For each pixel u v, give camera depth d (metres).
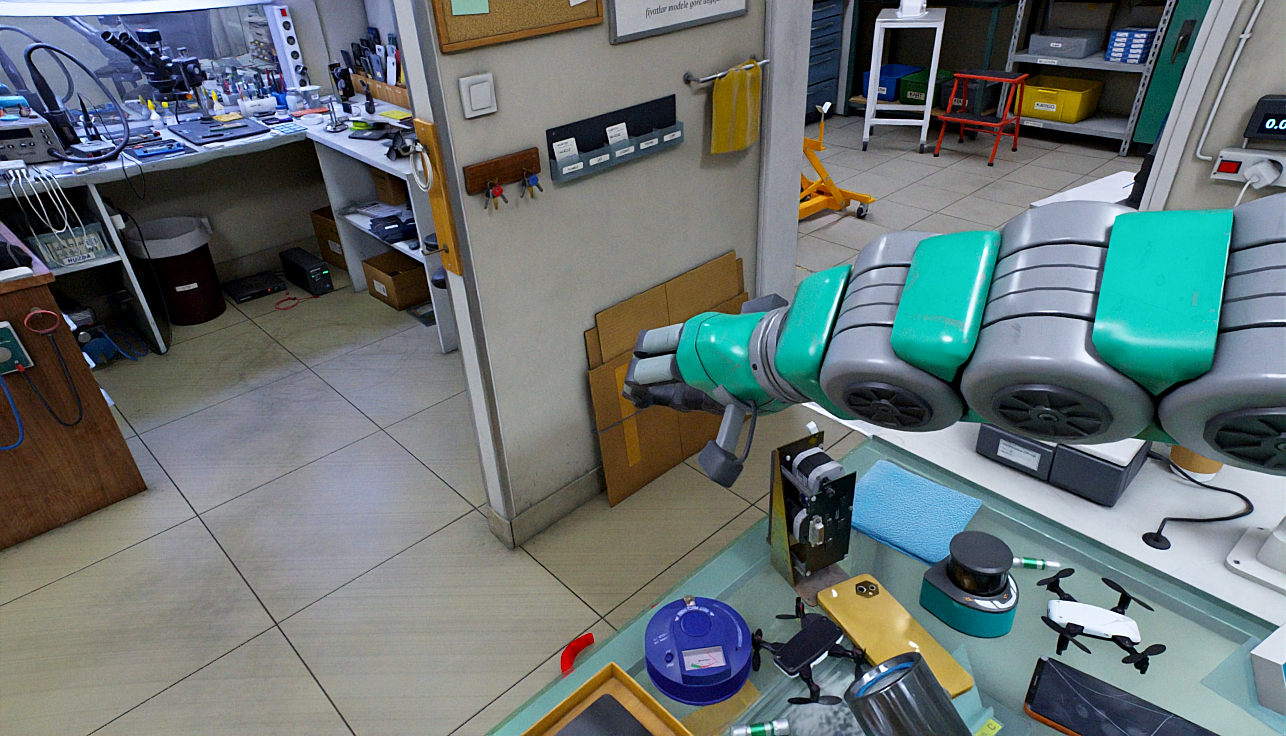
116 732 1.931
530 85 1.851
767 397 0.498
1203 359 0.308
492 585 2.229
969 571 0.846
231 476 2.695
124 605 2.248
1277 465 0.331
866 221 4.327
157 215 3.698
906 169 4.995
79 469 2.507
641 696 0.806
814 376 0.432
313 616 2.171
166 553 2.407
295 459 2.757
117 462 2.568
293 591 2.250
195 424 2.963
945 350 0.366
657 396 0.632
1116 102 5.264
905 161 5.123
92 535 2.492
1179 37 4.511
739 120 2.270
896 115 6.008
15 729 1.973
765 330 0.479
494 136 1.832
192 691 2.002
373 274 3.692
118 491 2.601
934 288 0.383
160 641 2.136
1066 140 5.297
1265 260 0.318
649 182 2.215
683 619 0.844
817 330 0.431
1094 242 0.352
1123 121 5.125
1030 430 0.374
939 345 0.367
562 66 1.893
